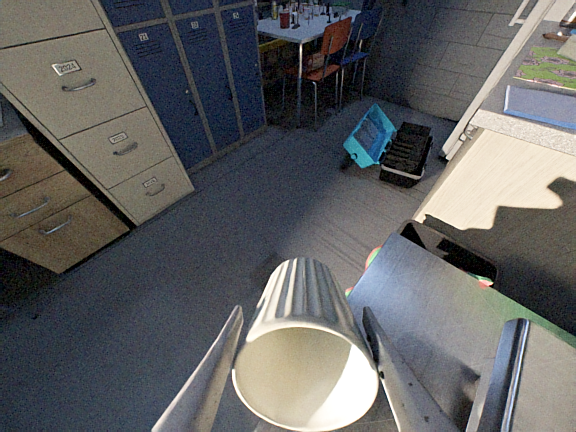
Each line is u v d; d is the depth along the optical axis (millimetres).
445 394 204
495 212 652
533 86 608
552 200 546
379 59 2291
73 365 975
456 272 277
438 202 756
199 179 1731
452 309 250
